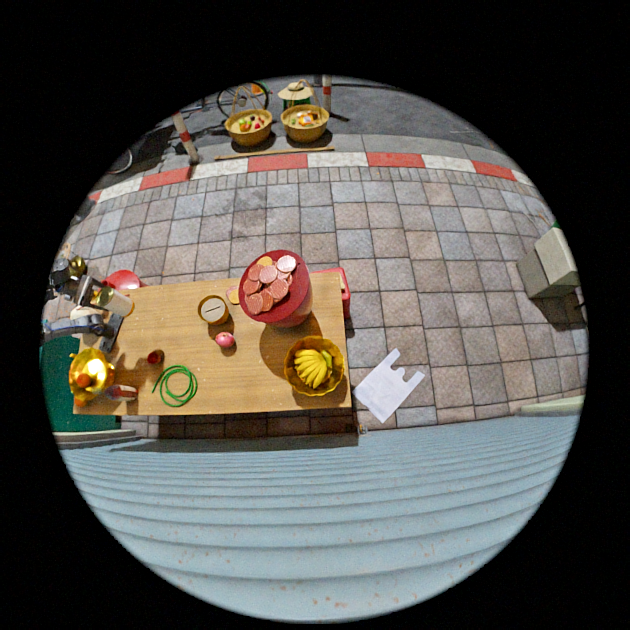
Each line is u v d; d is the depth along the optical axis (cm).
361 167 217.0
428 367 171.4
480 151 227.6
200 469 79.9
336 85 259.8
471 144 230.3
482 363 171.5
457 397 166.2
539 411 142.3
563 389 165.4
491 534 28.1
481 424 146.6
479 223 201.5
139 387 96.1
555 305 182.5
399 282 187.3
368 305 183.0
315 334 100.7
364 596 20.8
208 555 29.1
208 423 164.3
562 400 146.4
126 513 41.4
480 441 94.8
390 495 49.8
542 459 56.6
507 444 81.0
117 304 74.6
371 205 205.4
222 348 99.7
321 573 26.6
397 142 226.5
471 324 178.7
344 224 200.5
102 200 216.6
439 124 238.2
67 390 118.8
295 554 29.8
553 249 146.3
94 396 85.8
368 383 168.4
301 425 163.0
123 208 211.6
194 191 212.9
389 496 49.6
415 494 49.4
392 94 255.2
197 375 97.2
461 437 109.9
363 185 211.3
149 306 104.7
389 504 44.5
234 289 105.3
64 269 60.7
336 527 37.1
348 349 175.1
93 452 101.5
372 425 162.6
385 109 243.2
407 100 251.8
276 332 101.1
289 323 83.5
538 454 59.8
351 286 186.9
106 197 217.3
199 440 158.0
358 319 180.4
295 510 44.7
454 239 197.0
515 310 181.3
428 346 175.0
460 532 30.5
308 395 85.6
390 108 244.1
